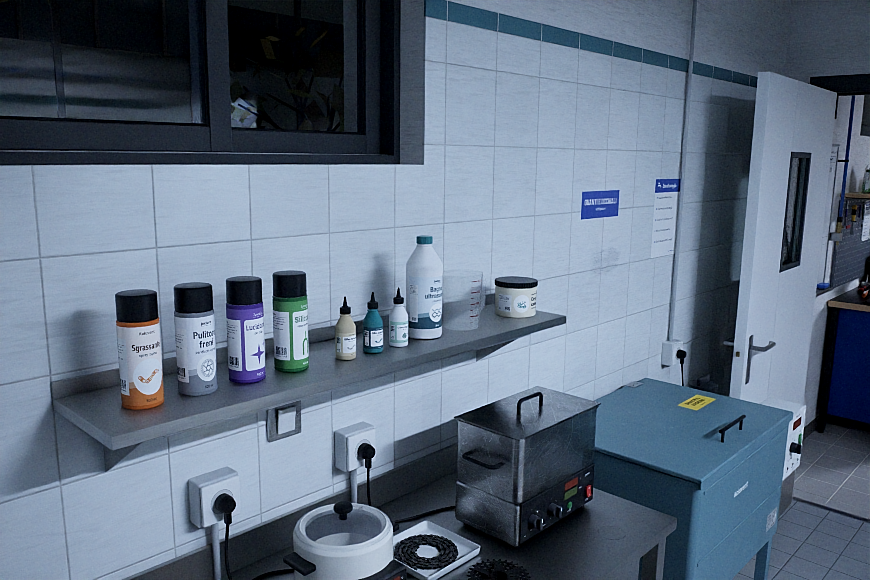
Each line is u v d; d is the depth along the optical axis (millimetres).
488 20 1883
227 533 1421
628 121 2475
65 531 1261
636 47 2447
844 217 4581
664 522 1750
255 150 1590
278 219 1497
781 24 3412
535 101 2079
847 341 4604
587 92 2268
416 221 1792
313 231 1567
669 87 2659
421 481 1922
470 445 1657
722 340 3375
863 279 5264
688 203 2907
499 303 1889
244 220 1439
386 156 1806
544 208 2183
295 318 1364
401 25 1779
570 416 1691
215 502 1413
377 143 1844
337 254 1624
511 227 2076
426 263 1606
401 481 1864
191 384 1233
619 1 2347
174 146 1412
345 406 1704
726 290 3327
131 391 1160
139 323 1143
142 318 1145
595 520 1757
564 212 2264
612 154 2427
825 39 3382
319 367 1415
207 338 1232
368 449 1666
